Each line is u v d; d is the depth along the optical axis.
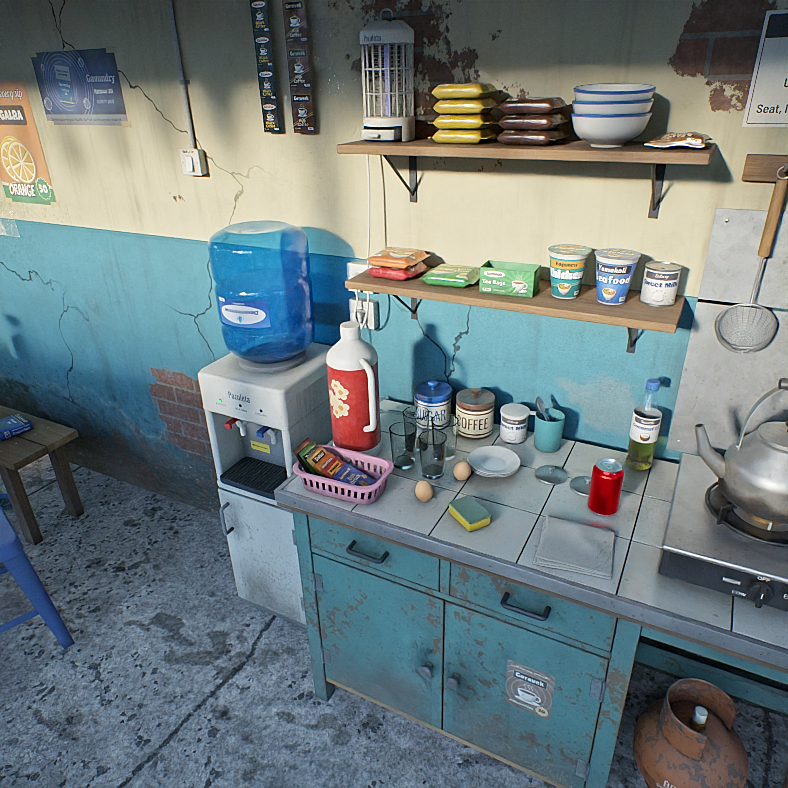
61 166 2.226
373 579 1.523
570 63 1.345
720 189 1.314
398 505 1.442
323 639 1.734
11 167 2.353
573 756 1.455
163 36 1.797
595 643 1.279
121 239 2.234
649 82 1.293
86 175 2.186
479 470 1.514
